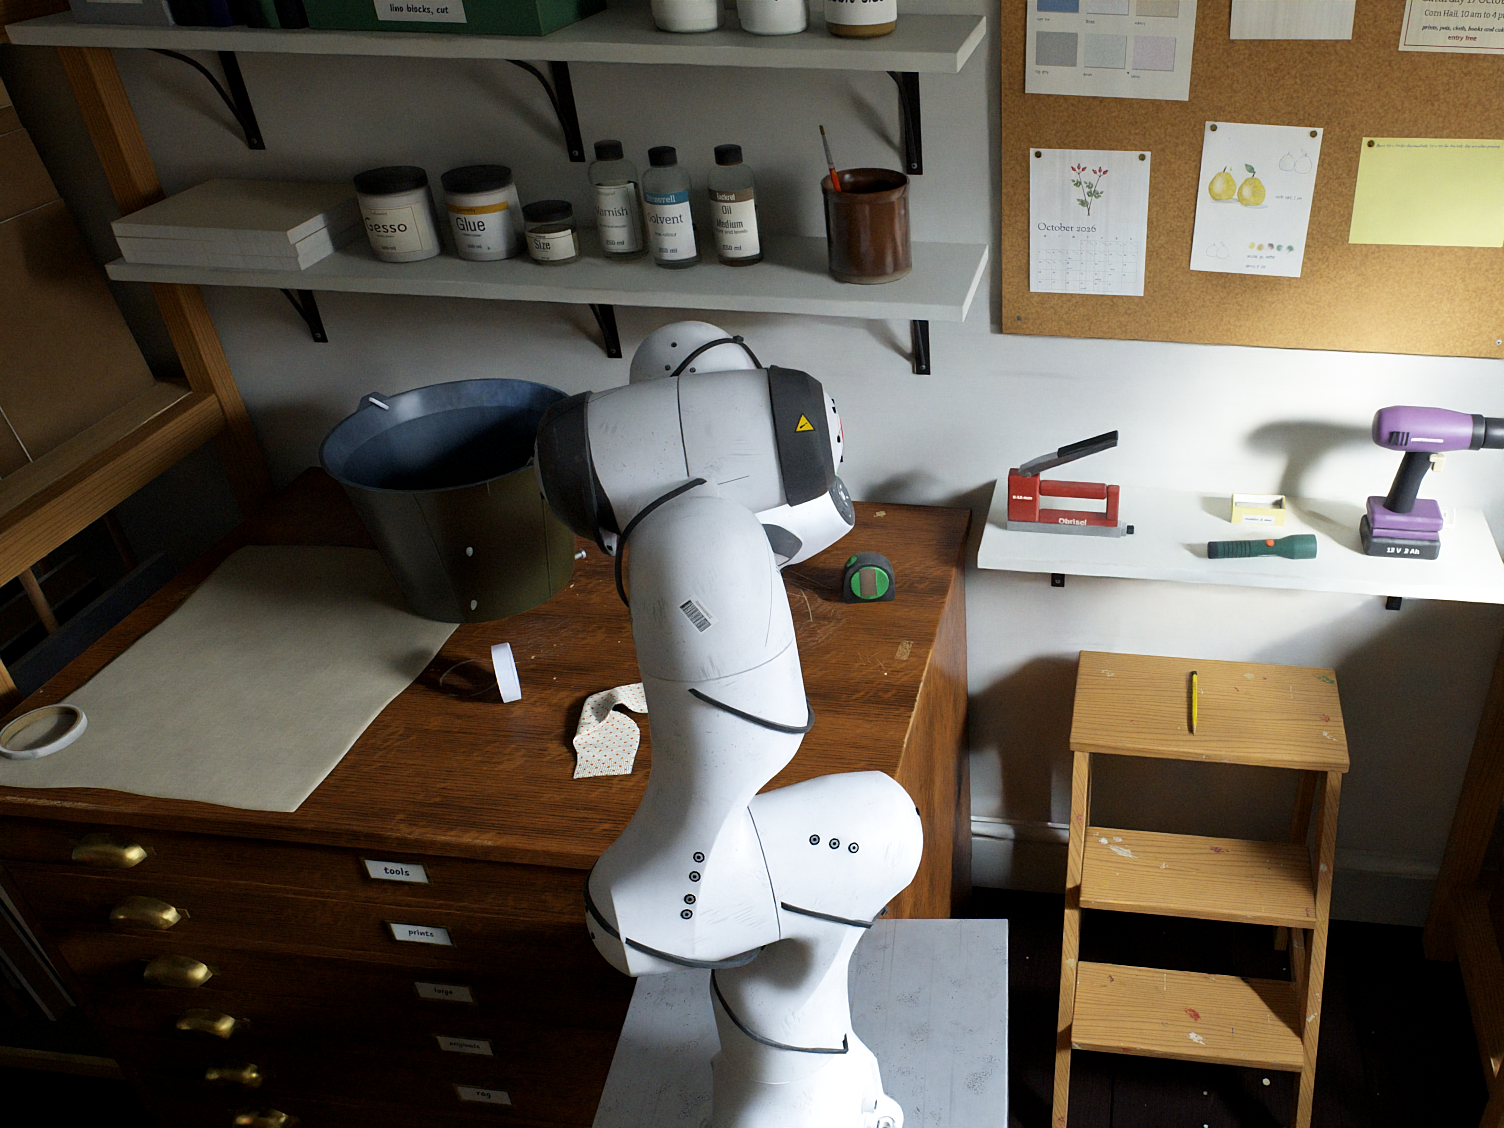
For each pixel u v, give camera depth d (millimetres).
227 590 1722
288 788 1396
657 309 1828
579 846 1326
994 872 2376
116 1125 1979
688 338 950
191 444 1871
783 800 931
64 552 2227
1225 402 1805
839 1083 1034
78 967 1571
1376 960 2260
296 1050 1618
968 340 1798
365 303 1879
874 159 1670
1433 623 1973
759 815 917
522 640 1630
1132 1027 1901
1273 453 1841
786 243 1712
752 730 845
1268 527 1801
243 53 1690
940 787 1870
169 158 1786
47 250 1751
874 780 959
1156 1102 2021
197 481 2103
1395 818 2208
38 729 1477
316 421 2008
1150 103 1577
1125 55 1546
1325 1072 2068
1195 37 1528
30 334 1723
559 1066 1568
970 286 1580
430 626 1654
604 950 878
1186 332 1739
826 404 895
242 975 1539
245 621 1661
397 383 1951
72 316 1788
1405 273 1658
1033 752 2222
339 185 1750
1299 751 1818
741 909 886
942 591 1729
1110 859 1914
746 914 888
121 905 1466
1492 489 1832
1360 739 2119
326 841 1357
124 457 1750
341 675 1566
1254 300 1703
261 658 1594
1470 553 1745
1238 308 1712
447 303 1863
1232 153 1598
